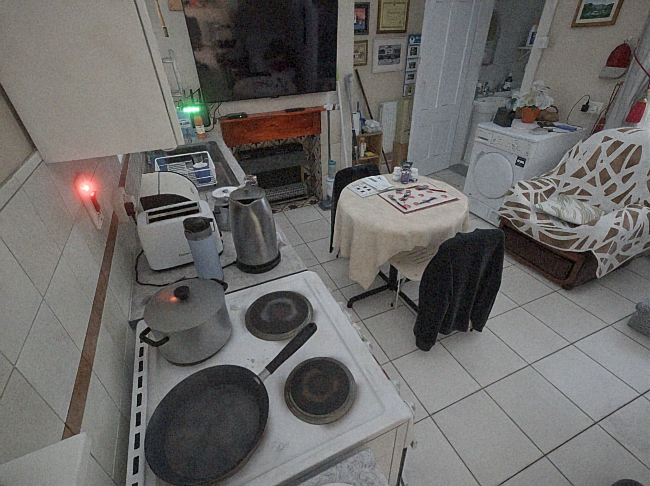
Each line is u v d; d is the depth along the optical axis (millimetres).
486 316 1925
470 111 4246
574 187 2618
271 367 790
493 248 1703
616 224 2111
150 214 1214
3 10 612
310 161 3764
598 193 2485
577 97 2911
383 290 2398
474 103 4176
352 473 658
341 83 3163
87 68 692
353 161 3832
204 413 749
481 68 4277
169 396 749
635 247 2268
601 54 2693
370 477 651
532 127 2904
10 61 645
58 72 678
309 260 2814
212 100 2707
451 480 1448
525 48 4265
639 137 2342
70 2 638
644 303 2044
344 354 891
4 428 422
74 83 696
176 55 2535
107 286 921
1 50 634
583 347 2010
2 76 651
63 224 746
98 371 720
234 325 989
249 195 1078
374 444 745
